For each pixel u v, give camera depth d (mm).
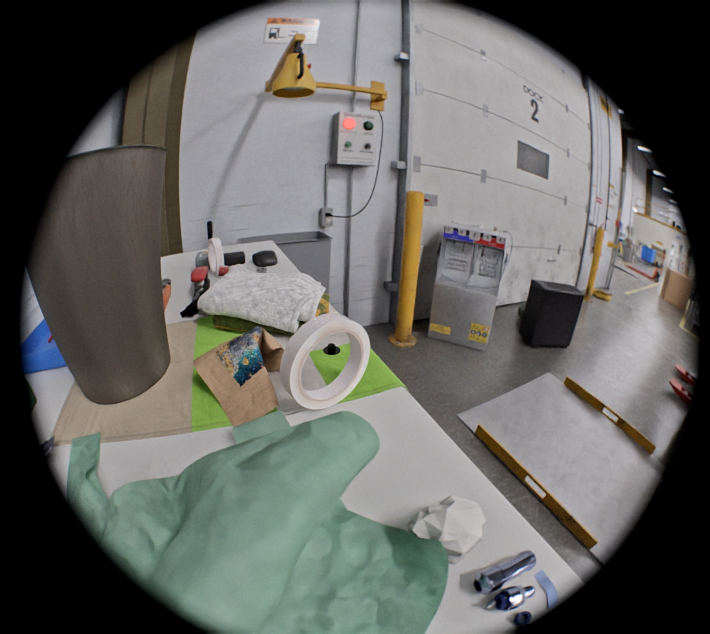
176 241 1569
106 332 251
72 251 185
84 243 195
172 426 279
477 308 2053
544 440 1323
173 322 500
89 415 259
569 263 3257
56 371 317
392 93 1673
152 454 239
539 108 2068
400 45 1477
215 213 1625
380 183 1973
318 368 399
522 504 1005
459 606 134
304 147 1661
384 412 330
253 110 1413
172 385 341
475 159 2082
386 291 2381
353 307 2322
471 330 2136
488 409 1572
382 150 1863
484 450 1313
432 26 1376
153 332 326
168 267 838
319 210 1896
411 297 2049
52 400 258
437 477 250
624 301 3628
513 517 201
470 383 1800
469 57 1606
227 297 450
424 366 1960
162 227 1121
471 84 1744
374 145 1714
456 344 2227
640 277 5987
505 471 1184
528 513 956
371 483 245
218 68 1161
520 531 186
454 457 271
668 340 2417
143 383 315
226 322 465
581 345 2259
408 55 1470
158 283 335
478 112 1890
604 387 1694
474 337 2146
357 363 344
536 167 2866
